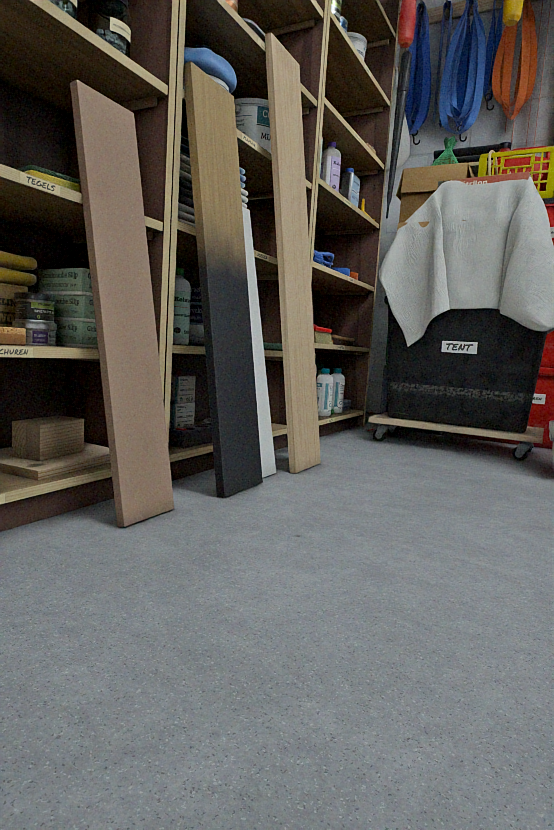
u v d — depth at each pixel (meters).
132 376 0.982
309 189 1.711
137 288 1.009
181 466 1.309
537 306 1.625
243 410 1.244
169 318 1.165
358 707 0.507
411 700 0.522
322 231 2.459
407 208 2.344
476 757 0.453
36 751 0.429
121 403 0.953
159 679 0.530
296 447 1.440
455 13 2.680
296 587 0.753
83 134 0.915
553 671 0.587
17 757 0.421
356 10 2.076
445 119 2.647
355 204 2.181
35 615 0.634
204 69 1.252
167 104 1.089
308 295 1.533
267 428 1.397
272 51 1.372
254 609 0.683
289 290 1.425
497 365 1.840
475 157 2.604
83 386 1.267
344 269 2.111
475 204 1.829
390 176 2.264
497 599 0.756
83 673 0.531
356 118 2.350
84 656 0.560
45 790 0.393
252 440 1.274
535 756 0.458
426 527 1.056
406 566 0.854
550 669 0.591
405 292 1.935
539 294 1.630
